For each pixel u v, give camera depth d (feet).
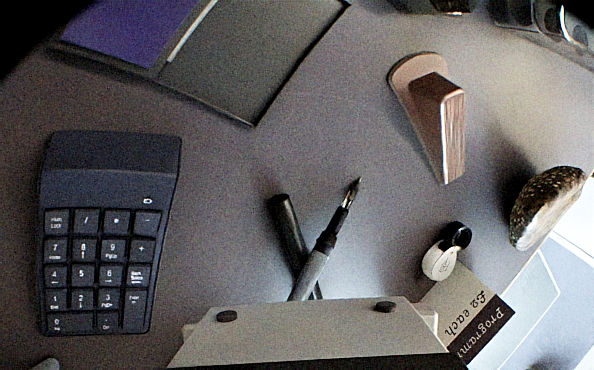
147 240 0.652
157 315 0.850
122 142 0.540
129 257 0.659
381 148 0.813
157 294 0.815
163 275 0.793
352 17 0.548
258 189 0.763
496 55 0.708
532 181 0.963
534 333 8.653
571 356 11.355
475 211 1.079
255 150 0.698
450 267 1.117
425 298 1.231
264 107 0.634
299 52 0.572
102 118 0.505
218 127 0.630
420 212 0.995
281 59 0.570
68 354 0.786
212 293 0.885
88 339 0.792
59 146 0.471
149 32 0.405
